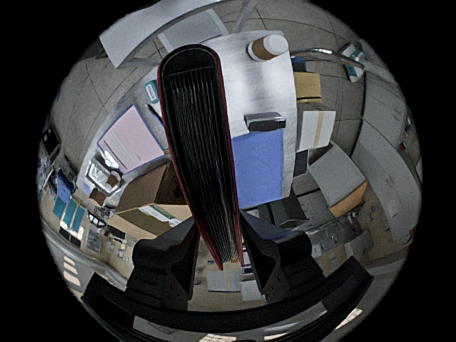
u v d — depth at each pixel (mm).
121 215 390
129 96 207
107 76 422
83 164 321
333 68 547
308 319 630
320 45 375
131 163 393
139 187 378
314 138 664
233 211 84
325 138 657
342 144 1384
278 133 358
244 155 423
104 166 376
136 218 475
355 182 852
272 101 280
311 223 1907
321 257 1756
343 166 1041
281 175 520
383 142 569
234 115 312
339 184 1042
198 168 72
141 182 395
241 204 646
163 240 55
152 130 313
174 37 308
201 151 66
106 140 283
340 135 1256
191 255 74
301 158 1032
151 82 156
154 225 582
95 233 2992
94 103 564
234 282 2079
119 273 2527
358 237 1338
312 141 684
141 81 187
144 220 523
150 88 165
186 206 255
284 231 63
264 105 290
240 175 502
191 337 617
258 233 66
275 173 507
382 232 747
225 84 242
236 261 2419
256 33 126
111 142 297
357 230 1608
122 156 357
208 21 247
